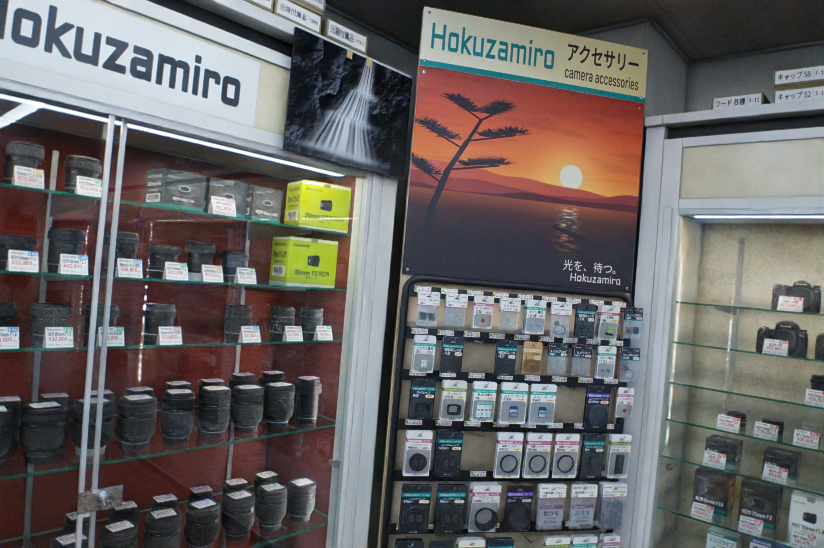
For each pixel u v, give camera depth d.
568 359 1.831
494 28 1.768
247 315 1.471
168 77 1.190
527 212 1.796
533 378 1.768
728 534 1.915
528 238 1.797
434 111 1.731
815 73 1.613
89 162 1.177
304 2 1.424
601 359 1.722
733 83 2.139
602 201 1.851
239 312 1.456
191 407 1.356
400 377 1.684
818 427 1.651
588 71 1.836
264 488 1.566
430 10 1.724
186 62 1.217
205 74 1.251
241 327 1.431
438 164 1.734
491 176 1.770
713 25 1.927
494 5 1.944
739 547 1.918
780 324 1.726
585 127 1.837
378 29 2.221
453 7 1.986
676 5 1.820
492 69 1.767
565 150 1.822
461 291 1.718
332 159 1.484
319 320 1.640
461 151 1.749
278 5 1.374
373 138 1.587
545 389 1.815
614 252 1.861
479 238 1.763
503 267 1.780
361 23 2.160
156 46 1.167
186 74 1.219
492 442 1.779
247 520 1.480
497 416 1.782
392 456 1.679
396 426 1.682
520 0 1.893
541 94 1.804
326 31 1.484
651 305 1.849
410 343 1.722
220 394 1.410
